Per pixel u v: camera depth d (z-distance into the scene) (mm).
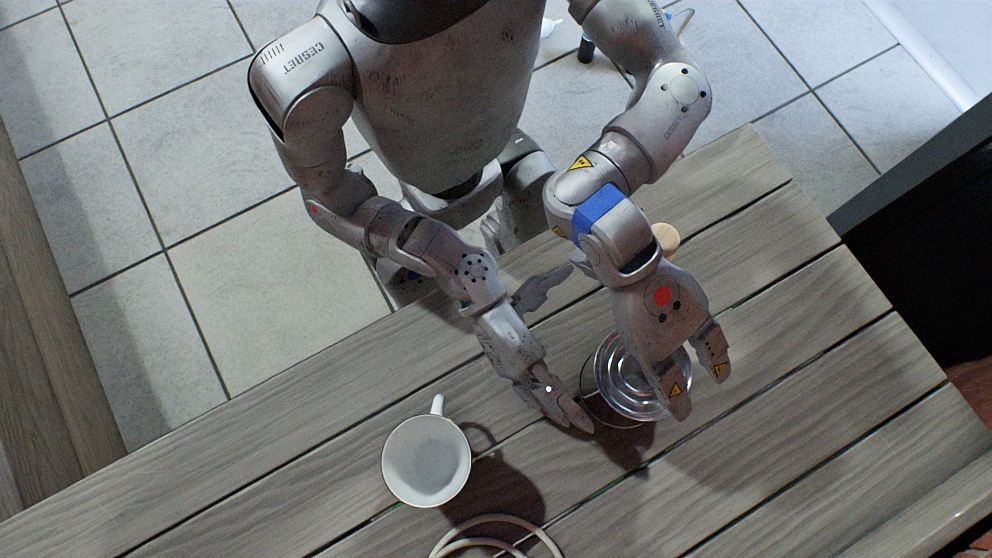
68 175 1731
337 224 699
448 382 774
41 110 1792
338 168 649
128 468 740
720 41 1882
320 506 730
